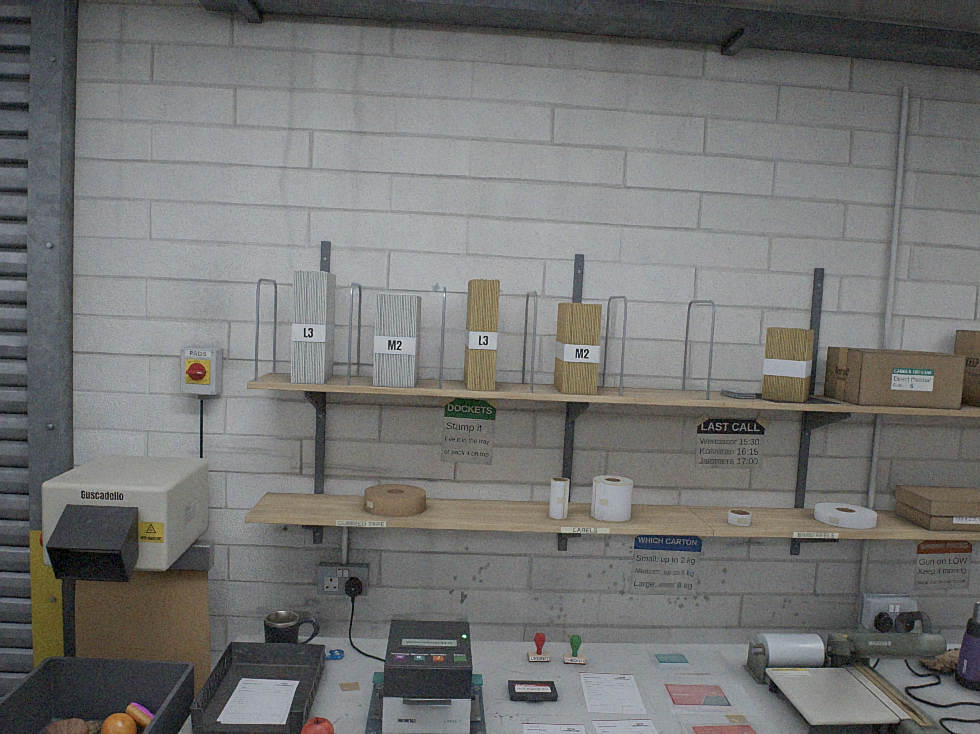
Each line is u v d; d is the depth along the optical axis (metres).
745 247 2.258
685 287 2.258
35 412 2.095
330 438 2.239
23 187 2.063
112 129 2.118
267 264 2.180
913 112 2.251
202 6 2.105
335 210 2.180
